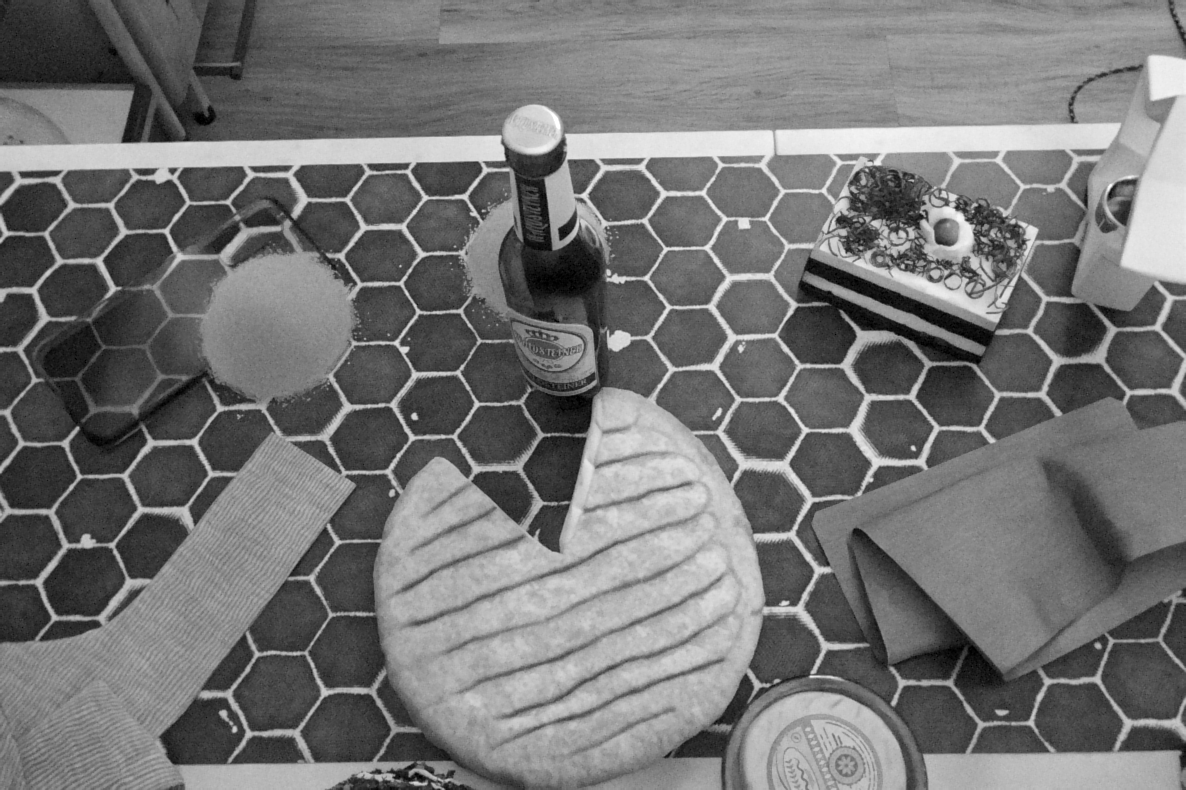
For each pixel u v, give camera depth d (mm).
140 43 1553
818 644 570
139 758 538
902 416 620
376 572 567
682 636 541
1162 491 556
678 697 531
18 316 656
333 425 624
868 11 1892
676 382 631
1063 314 643
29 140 1374
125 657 571
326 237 674
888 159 689
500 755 524
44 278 666
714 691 535
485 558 558
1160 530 542
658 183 685
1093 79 1818
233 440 621
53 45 1560
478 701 531
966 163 687
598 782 526
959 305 598
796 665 566
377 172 692
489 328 647
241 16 1913
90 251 673
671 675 536
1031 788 541
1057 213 671
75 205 686
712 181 685
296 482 608
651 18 1894
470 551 561
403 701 542
